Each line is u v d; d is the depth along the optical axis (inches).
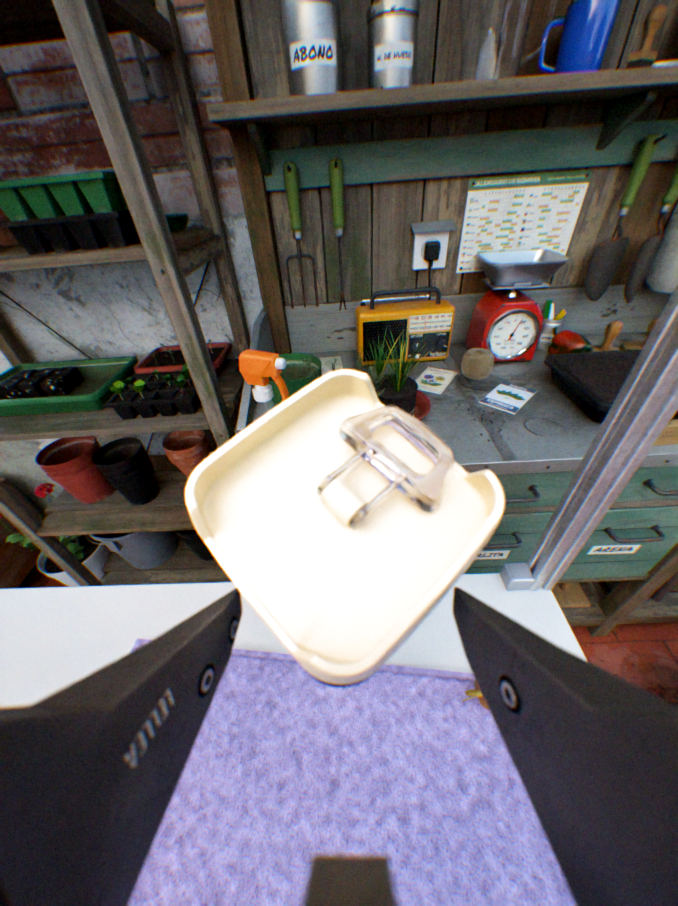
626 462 11.82
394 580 4.53
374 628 4.26
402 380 25.86
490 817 11.39
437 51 25.29
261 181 29.30
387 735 13.27
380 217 32.09
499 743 12.85
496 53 25.40
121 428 31.20
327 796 12.04
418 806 11.70
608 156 28.66
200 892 10.53
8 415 34.12
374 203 31.38
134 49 26.21
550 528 15.39
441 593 3.86
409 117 27.64
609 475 12.07
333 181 28.42
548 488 27.39
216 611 3.94
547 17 24.21
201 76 27.21
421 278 35.57
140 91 27.66
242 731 13.65
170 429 31.28
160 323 39.86
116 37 25.74
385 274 35.31
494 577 18.26
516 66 25.79
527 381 32.25
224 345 40.18
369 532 4.83
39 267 22.49
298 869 10.78
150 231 21.17
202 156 28.63
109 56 16.88
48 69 26.86
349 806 11.81
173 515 42.22
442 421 28.03
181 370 35.68
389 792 12.02
